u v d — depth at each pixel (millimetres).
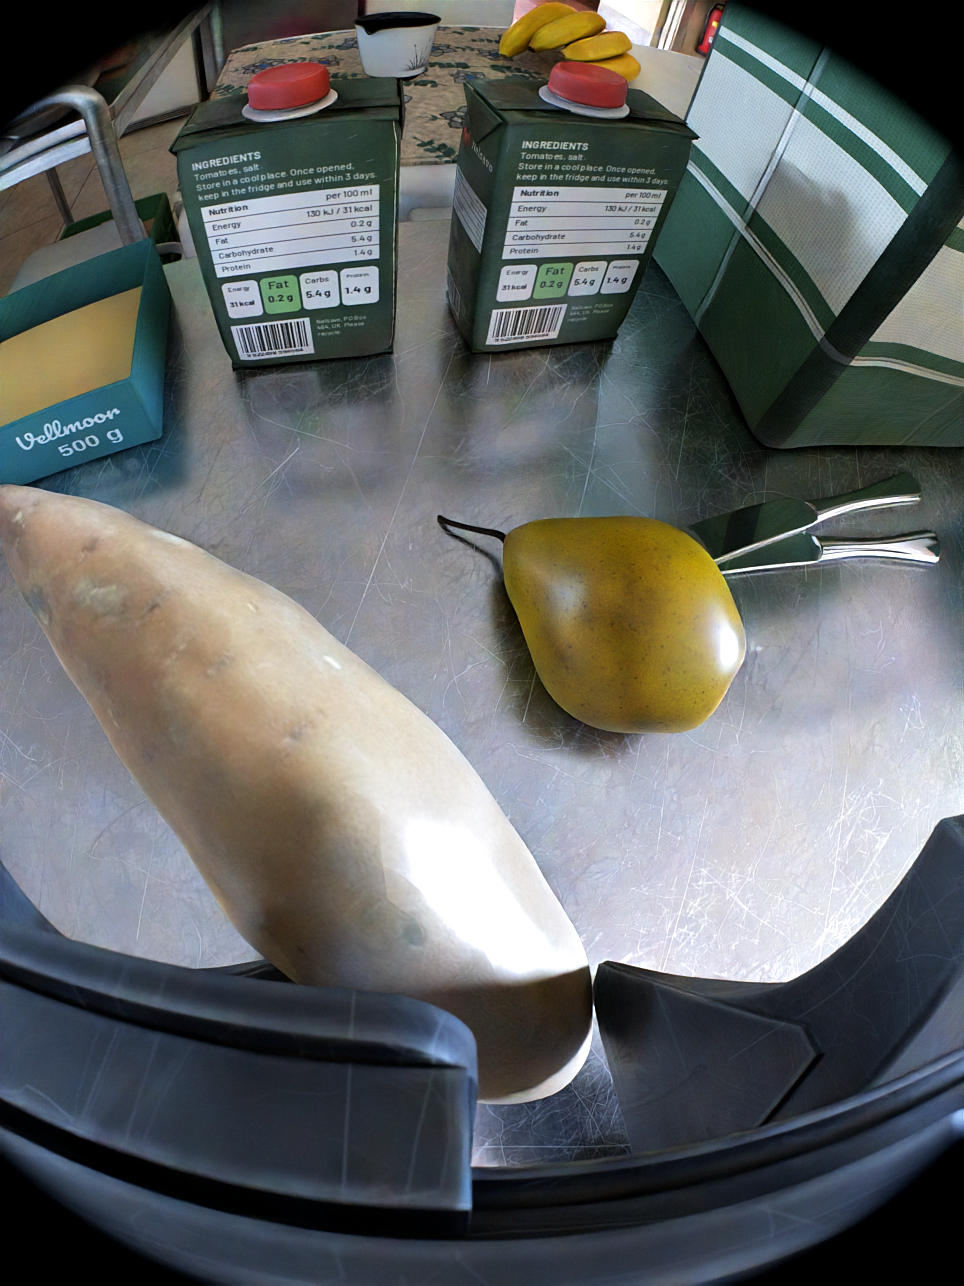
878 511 261
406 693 215
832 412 232
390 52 382
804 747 223
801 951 199
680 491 249
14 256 1421
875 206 137
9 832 184
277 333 230
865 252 151
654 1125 84
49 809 190
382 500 235
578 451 249
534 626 188
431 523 234
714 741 220
